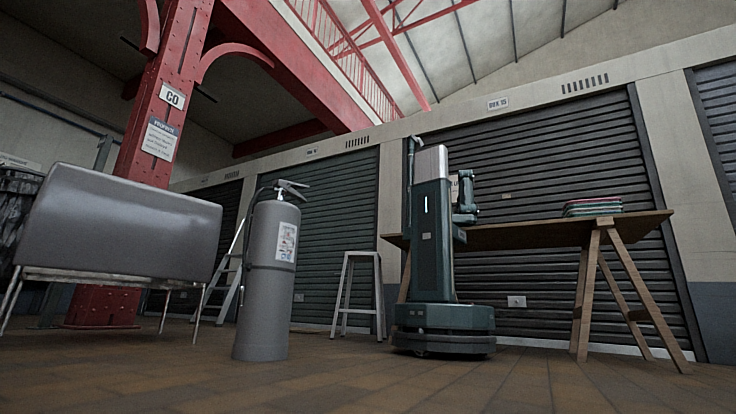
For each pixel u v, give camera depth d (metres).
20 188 1.902
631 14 9.926
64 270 1.245
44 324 2.040
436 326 1.391
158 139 2.591
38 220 1.197
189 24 2.965
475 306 1.421
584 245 2.109
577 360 1.571
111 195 1.365
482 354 1.519
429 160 1.775
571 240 2.095
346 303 2.610
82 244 1.270
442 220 1.612
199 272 1.571
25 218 1.923
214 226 1.665
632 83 2.623
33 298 4.203
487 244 2.314
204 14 3.123
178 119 2.772
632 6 9.980
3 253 1.835
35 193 1.946
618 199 1.959
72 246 1.248
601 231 1.713
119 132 5.337
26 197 1.936
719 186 2.193
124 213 1.385
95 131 5.022
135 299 2.334
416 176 1.805
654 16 9.597
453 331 1.410
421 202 1.718
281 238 1.237
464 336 1.369
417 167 1.817
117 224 1.360
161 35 2.881
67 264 1.232
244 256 1.188
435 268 1.564
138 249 1.400
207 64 3.197
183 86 2.845
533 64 11.023
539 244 2.242
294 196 1.444
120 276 1.365
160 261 1.454
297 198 1.466
